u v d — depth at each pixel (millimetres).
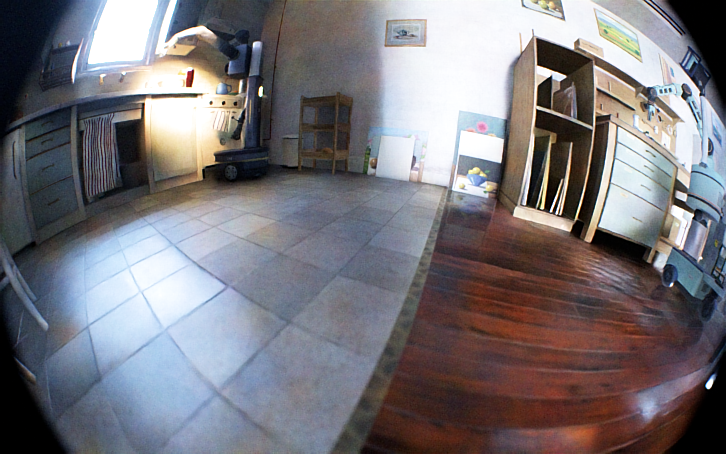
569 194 1143
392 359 330
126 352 190
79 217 561
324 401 248
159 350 236
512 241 854
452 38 1412
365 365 317
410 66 1675
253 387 244
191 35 808
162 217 786
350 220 925
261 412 210
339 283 523
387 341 367
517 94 1261
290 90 2208
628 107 798
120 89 769
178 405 166
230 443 150
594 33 667
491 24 1195
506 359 314
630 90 705
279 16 1837
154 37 799
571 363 264
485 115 1588
